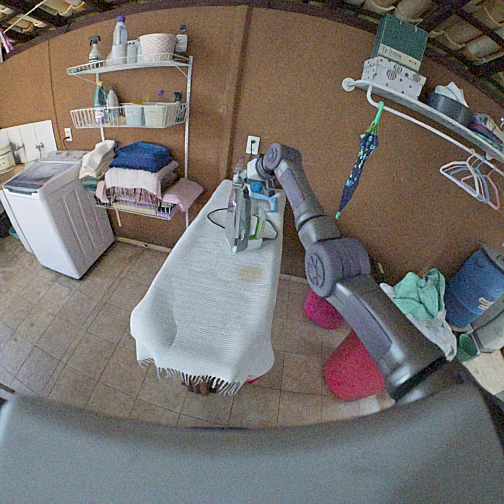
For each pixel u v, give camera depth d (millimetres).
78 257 1560
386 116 1023
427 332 753
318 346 1572
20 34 716
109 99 1102
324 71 943
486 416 69
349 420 86
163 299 669
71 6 686
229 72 1016
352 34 761
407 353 196
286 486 56
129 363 1256
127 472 51
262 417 1143
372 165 1245
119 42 748
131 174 1222
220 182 1507
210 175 1513
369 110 1029
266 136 1269
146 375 1224
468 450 57
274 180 1286
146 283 1786
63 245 1368
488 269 1136
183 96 1157
